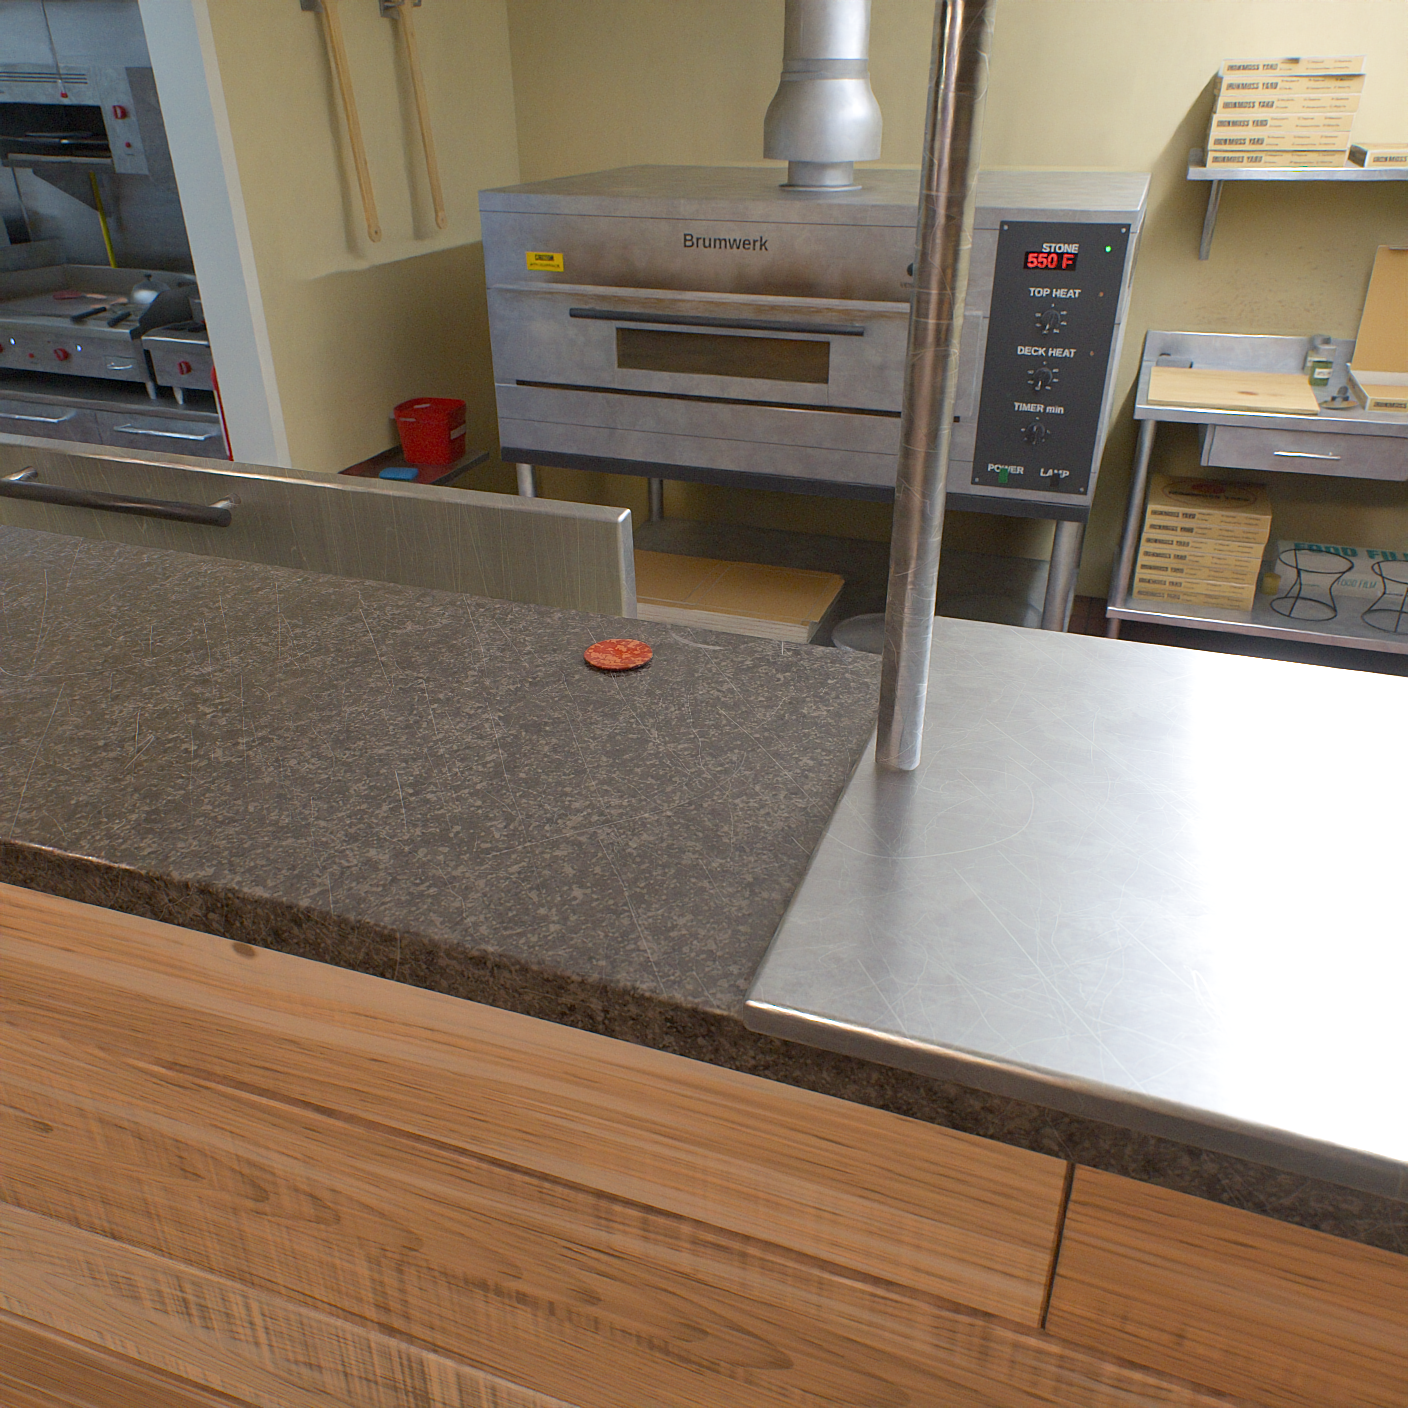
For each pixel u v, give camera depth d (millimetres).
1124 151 3862
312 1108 598
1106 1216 451
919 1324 508
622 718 649
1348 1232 391
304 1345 705
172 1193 681
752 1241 529
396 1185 596
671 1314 565
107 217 5258
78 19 4916
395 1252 631
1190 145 3796
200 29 3007
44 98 4621
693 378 3167
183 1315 739
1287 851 506
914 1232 491
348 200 3641
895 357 2963
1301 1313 439
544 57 4351
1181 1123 382
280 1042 584
